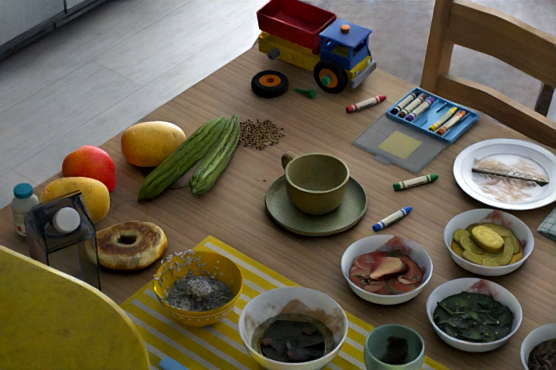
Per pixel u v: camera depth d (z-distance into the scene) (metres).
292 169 1.986
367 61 2.221
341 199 1.959
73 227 1.737
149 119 2.170
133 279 1.886
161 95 3.480
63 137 3.343
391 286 1.854
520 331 1.813
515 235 1.940
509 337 1.762
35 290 1.054
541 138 2.284
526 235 1.920
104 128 3.372
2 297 1.048
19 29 3.467
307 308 1.798
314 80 2.255
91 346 1.029
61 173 2.064
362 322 1.821
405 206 2.009
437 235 1.960
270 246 1.940
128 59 3.604
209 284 1.826
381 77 2.262
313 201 1.937
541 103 3.187
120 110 3.429
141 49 3.640
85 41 3.668
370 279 1.864
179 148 2.030
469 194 2.002
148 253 1.883
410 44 2.871
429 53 2.360
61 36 3.686
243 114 2.181
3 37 3.434
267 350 1.752
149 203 2.011
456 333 1.784
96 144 3.322
